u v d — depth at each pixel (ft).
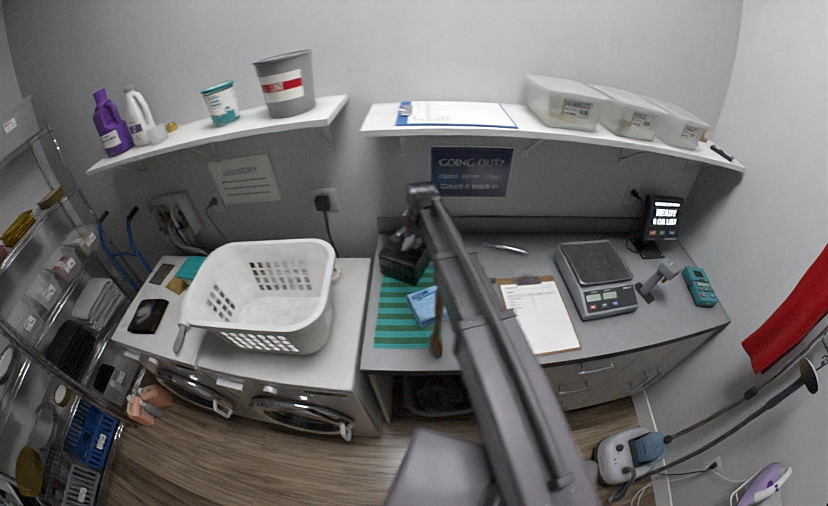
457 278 1.610
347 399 2.827
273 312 3.353
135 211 3.776
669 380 3.388
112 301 4.319
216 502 3.240
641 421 3.799
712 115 2.364
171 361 2.843
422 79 2.736
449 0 2.165
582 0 1.945
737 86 1.835
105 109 2.261
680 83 2.243
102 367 4.069
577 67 2.449
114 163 2.430
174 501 3.019
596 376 3.061
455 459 1.262
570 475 0.699
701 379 2.641
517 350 1.221
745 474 1.087
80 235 3.950
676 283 2.951
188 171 3.505
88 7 1.585
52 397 2.680
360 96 2.881
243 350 2.953
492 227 3.916
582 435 4.020
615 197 3.502
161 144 2.472
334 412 3.226
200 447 4.033
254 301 3.485
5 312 1.975
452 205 3.786
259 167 3.468
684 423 2.713
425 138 3.186
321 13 2.273
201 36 2.297
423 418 4.729
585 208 3.675
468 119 2.357
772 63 1.092
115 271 5.370
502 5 2.141
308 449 4.283
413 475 1.211
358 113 3.013
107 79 2.394
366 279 3.731
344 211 3.925
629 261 3.365
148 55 2.319
